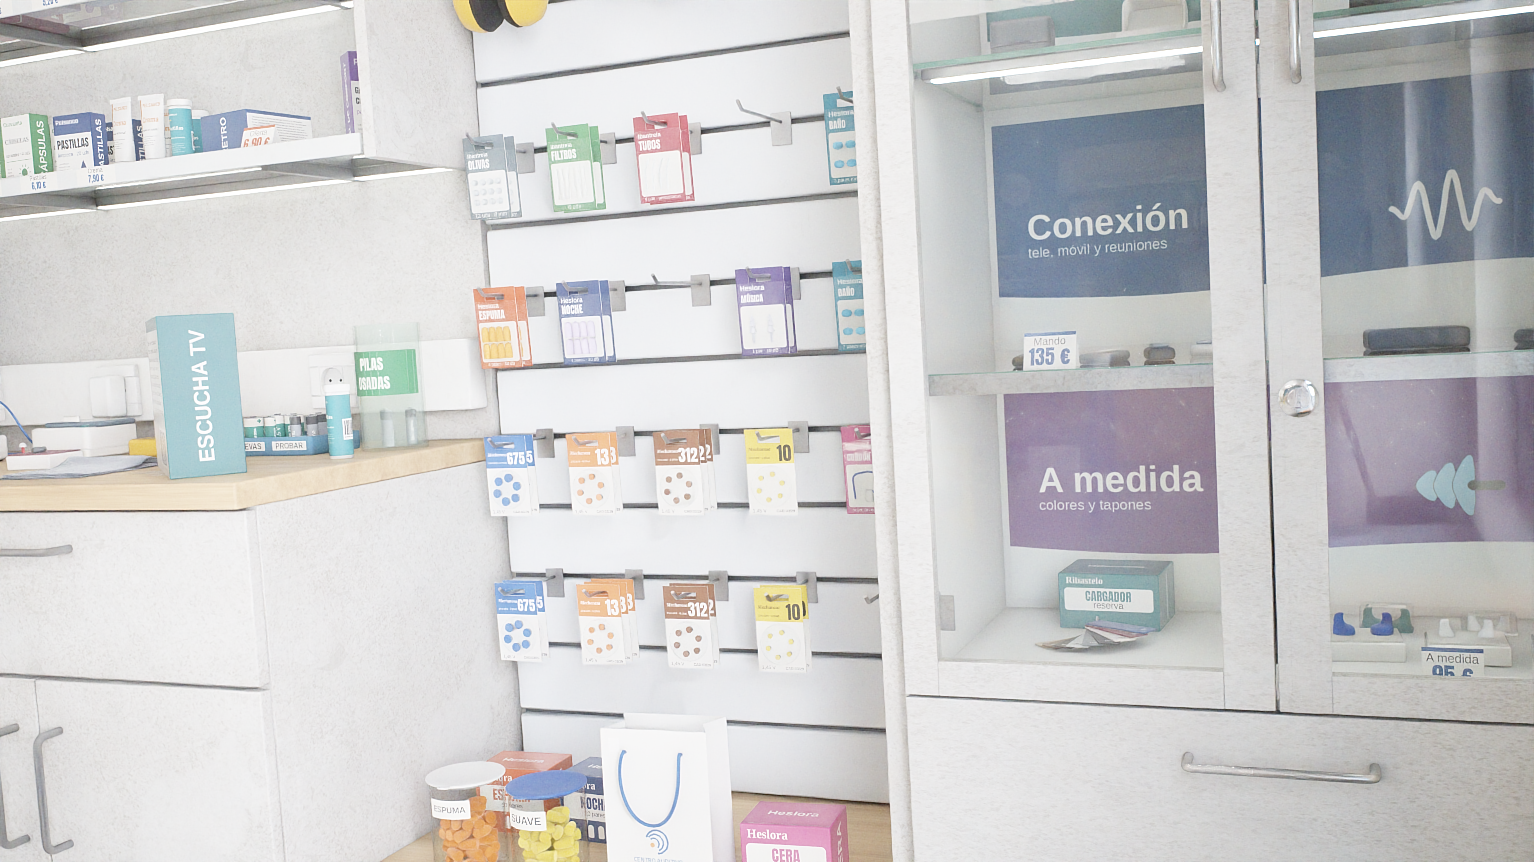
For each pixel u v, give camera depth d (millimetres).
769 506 1763
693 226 1880
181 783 1638
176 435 1638
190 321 1640
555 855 1645
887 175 1376
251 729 1591
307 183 2088
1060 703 1362
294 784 1626
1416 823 1248
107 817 1688
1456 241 1552
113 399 2192
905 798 1456
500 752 1904
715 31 1843
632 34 1888
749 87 1833
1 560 1716
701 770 1576
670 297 1902
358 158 1952
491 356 1888
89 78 2257
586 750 2015
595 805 1776
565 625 2010
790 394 1849
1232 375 1272
